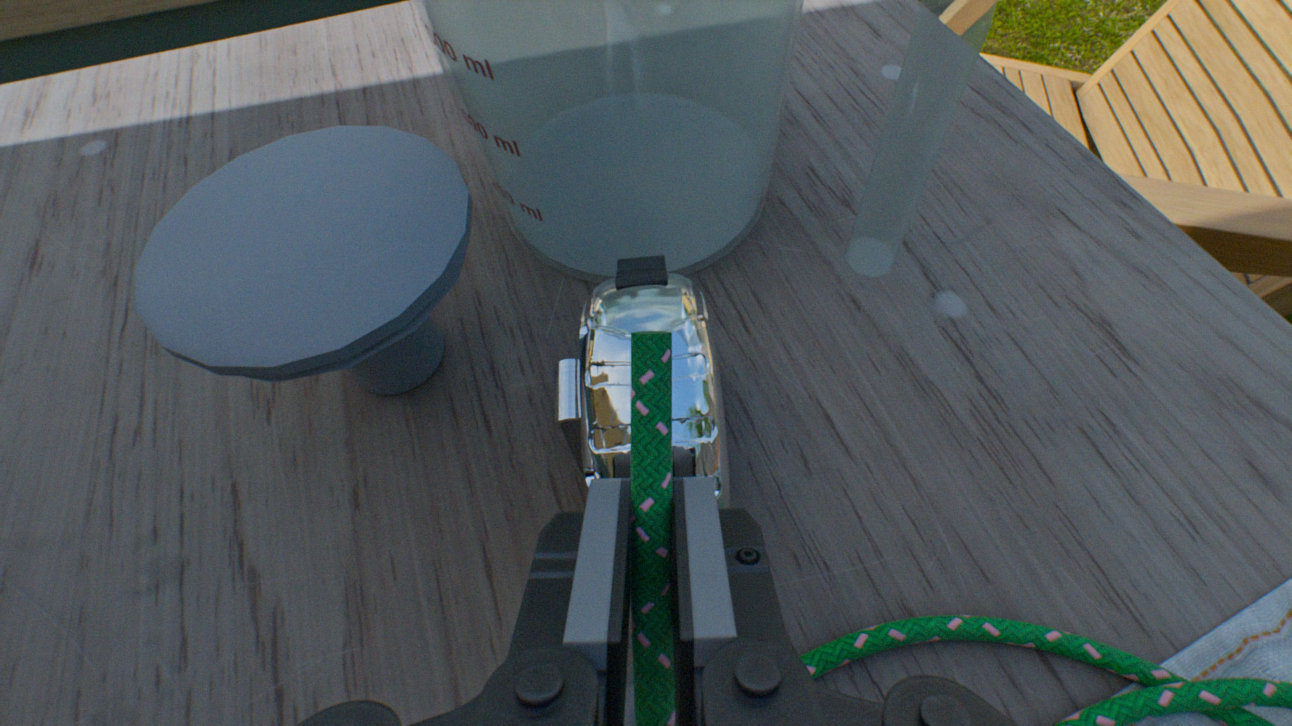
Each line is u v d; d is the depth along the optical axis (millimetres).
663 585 107
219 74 283
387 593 160
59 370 196
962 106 276
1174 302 216
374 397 191
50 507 171
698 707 74
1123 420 190
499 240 228
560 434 139
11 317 207
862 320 210
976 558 167
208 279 143
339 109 270
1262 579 165
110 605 158
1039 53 1770
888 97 279
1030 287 219
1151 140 1066
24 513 170
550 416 189
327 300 140
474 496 174
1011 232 234
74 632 154
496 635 155
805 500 175
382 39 300
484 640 154
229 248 148
